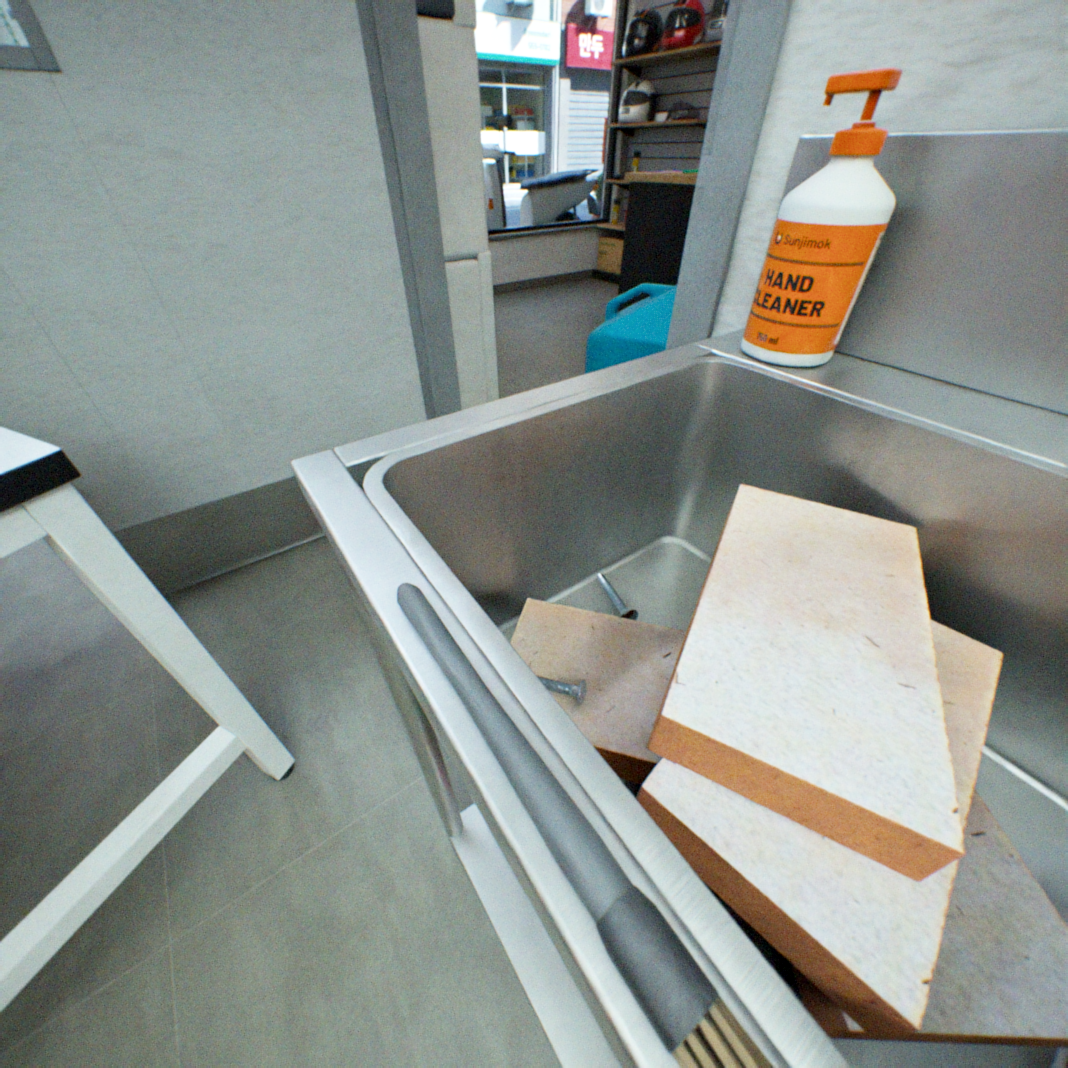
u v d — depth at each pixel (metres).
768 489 0.470
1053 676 0.337
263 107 0.947
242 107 0.930
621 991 0.114
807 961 0.220
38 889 0.827
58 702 1.109
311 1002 0.715
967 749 0.272
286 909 0.803
